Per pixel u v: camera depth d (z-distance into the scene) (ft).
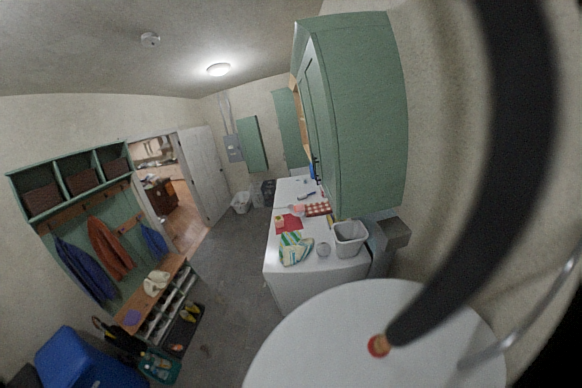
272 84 8.878
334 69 1.339
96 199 2.909
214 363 1.606
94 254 2.288
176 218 10.027
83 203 2.490
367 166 1.501
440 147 0.850
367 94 1.322
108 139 3.744
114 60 2.440
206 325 2.815
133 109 4.904
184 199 13.289
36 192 1.147
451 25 0.419
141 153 21.360
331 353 0.357
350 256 2.107
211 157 9.702
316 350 0.404
